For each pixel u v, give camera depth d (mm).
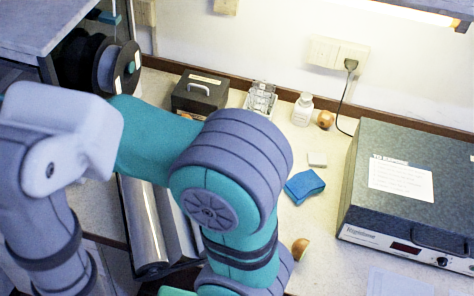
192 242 1016
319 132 1339
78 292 346
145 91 1406
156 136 413
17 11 906
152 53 1453
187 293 930
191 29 1340
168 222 1089
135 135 418
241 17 1261
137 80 1144
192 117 1320
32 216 255
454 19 908
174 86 1432
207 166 371
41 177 238
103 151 296
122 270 1502
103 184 1152
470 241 951
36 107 279
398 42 1180
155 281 1918
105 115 287
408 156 1085
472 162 1087
